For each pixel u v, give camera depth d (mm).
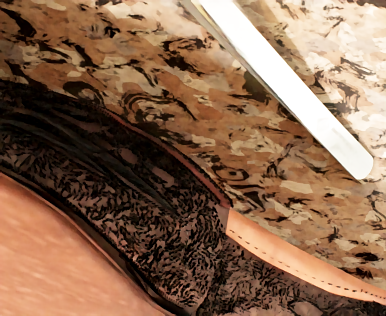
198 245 164
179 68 192
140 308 159
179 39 187
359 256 244
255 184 220
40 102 156
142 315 160
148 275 159
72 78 192
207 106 201
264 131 208
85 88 195
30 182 143
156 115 202
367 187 224
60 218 143
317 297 188
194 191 165
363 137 211
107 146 159
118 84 194
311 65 194
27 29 182
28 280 149
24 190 139
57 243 143
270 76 185
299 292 186
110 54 188
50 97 162
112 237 151
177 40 187
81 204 146
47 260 145
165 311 167
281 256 182
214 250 167
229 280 176
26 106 153
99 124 165
